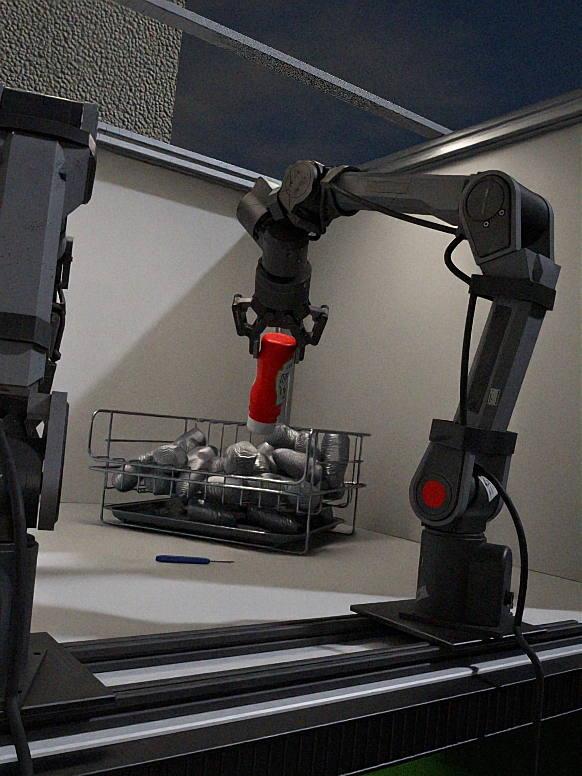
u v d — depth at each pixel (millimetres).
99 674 549
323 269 1748
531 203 693
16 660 389
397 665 606
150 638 588
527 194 691
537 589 1040
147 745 444
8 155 495
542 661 696
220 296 1721
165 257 1635
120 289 1574
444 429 691
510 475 1255
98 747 435
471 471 682
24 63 1573
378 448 1530
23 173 495
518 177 1304
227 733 472
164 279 1635
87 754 424
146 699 469
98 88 1669
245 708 510
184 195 1661
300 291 963
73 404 1517
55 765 407
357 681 576
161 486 1263
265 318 1014
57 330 838
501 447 708
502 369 683
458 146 1377
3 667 438
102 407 1554
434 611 696
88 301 1532
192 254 1675
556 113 1203
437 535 703
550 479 1190
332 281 1715
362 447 1571
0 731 418
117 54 1694
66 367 1507
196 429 1493
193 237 1676
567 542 1153
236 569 993
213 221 1706
